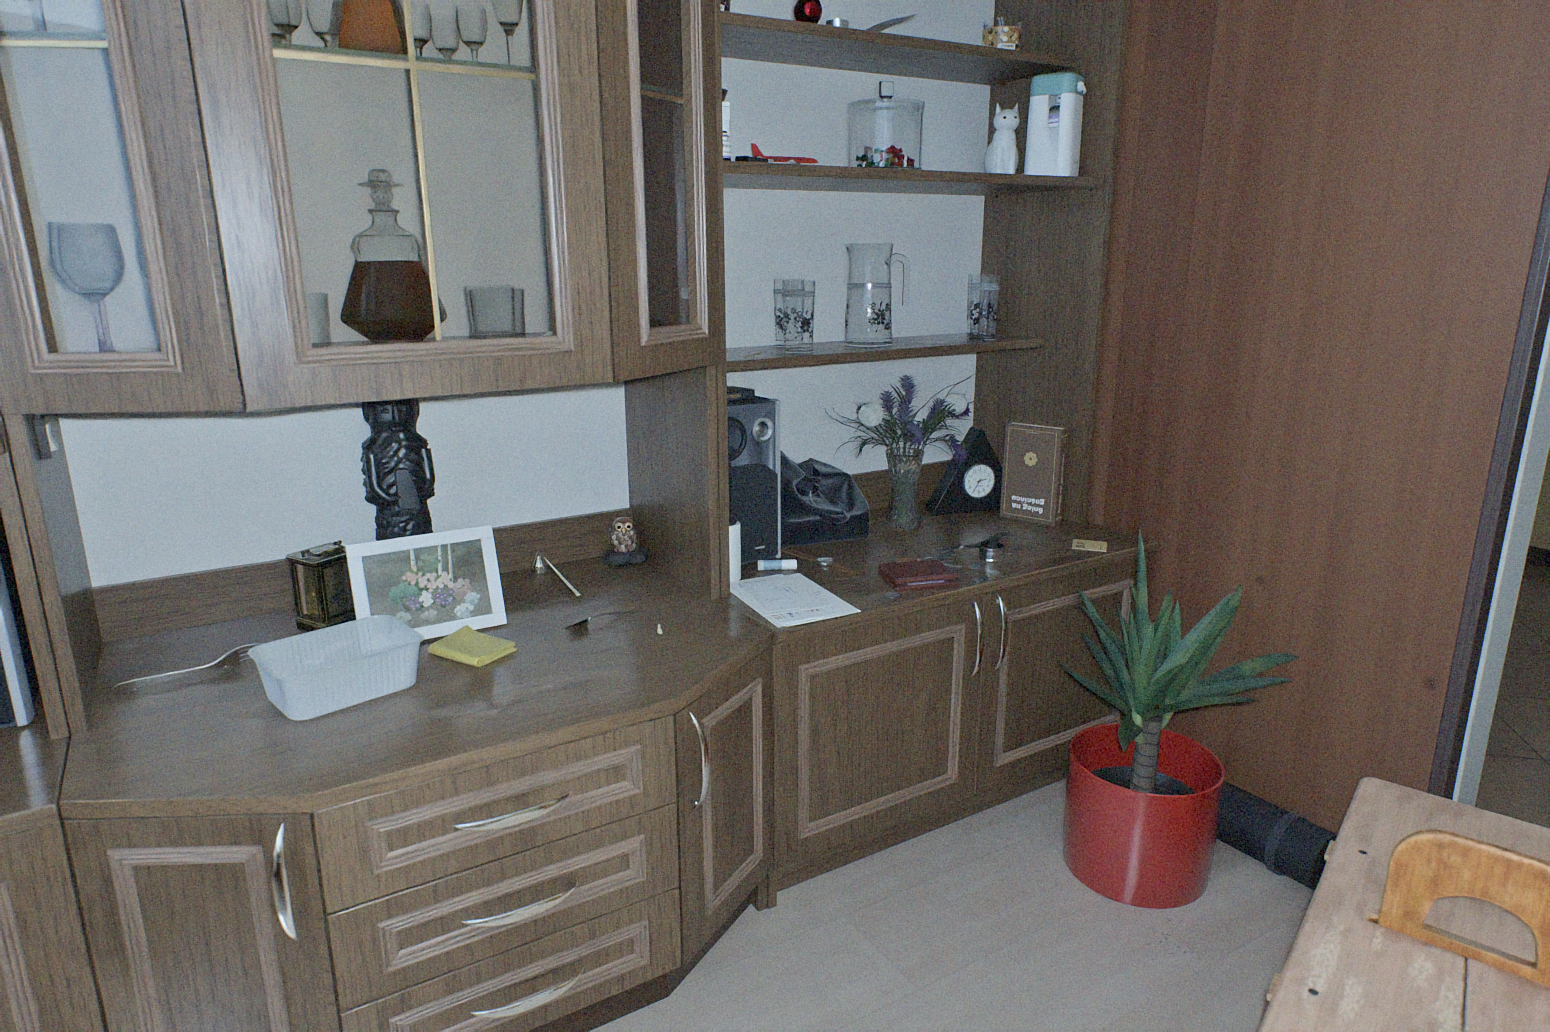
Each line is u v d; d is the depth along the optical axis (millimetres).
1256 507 1739
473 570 1484
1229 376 1749
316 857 1082
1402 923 1103
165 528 1466
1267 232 1653
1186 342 1813
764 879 1606
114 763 1105
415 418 1526
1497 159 1360
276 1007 1103
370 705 1239
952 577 1653
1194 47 1721
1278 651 1742
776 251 1902
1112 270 1933
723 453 1551
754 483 1730
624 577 1716
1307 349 1622
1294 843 1650
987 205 2138
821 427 2052
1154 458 1909
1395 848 1094
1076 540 1913
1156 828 1574
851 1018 1393
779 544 1801
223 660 1344
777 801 1556
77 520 1390
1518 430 1379
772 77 1817
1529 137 1326
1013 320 2119
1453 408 1449
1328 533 1635
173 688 1292
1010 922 1588
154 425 1429
